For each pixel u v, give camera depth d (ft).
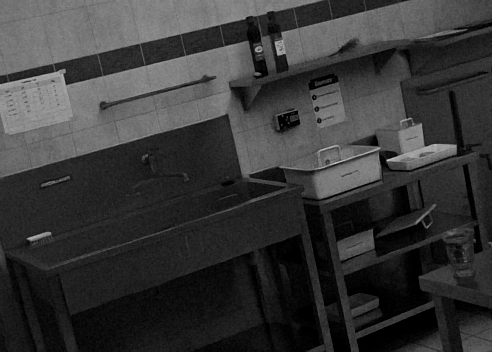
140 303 14.863
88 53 14.223
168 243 13.035
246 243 13.576
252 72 15.467
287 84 15.772
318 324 14.308
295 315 15.791
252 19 14.934
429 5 16.952
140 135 14.676
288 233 13.874
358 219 16.584
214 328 15.470
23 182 13.878
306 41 15.879
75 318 14.409
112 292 12.721
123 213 14.595
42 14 13.881
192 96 15.021
